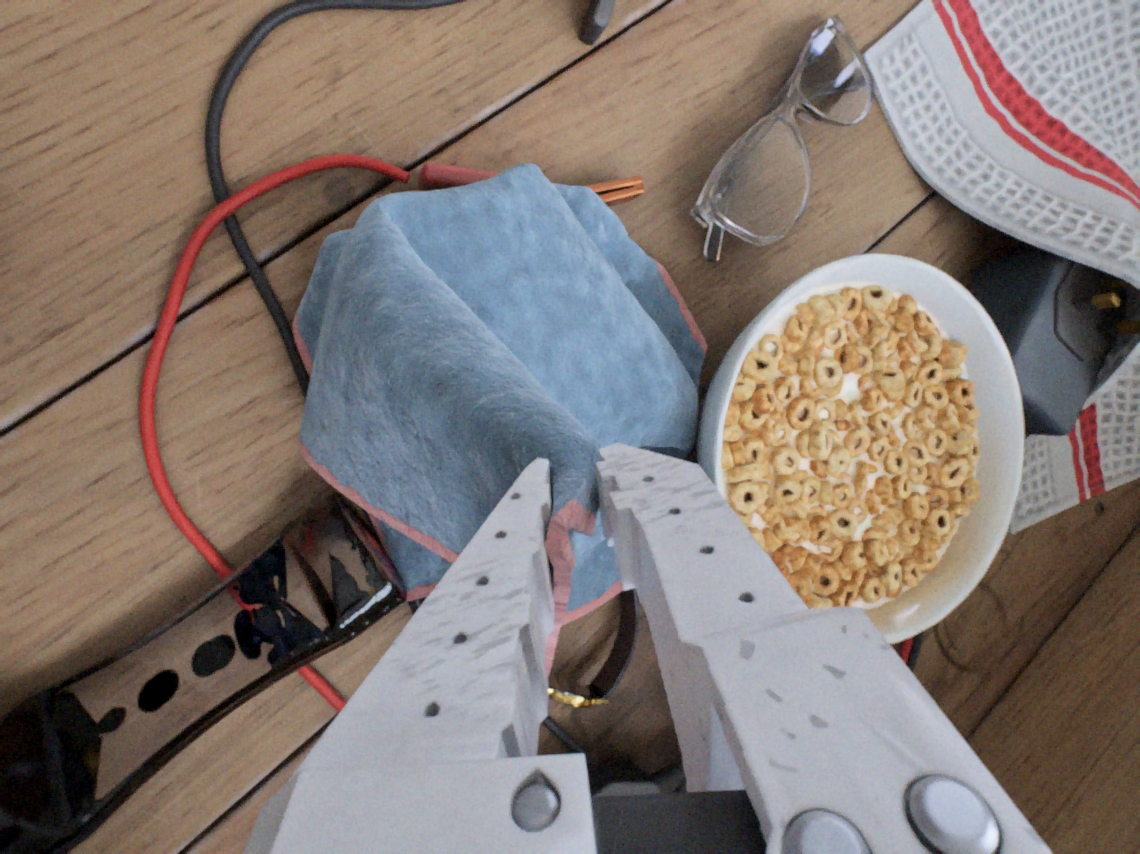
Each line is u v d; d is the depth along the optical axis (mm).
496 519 98
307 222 232
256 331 228
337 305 172
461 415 133
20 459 206
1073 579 382
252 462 229
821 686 55
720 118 289
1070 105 332
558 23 261
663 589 80
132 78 212
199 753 227
